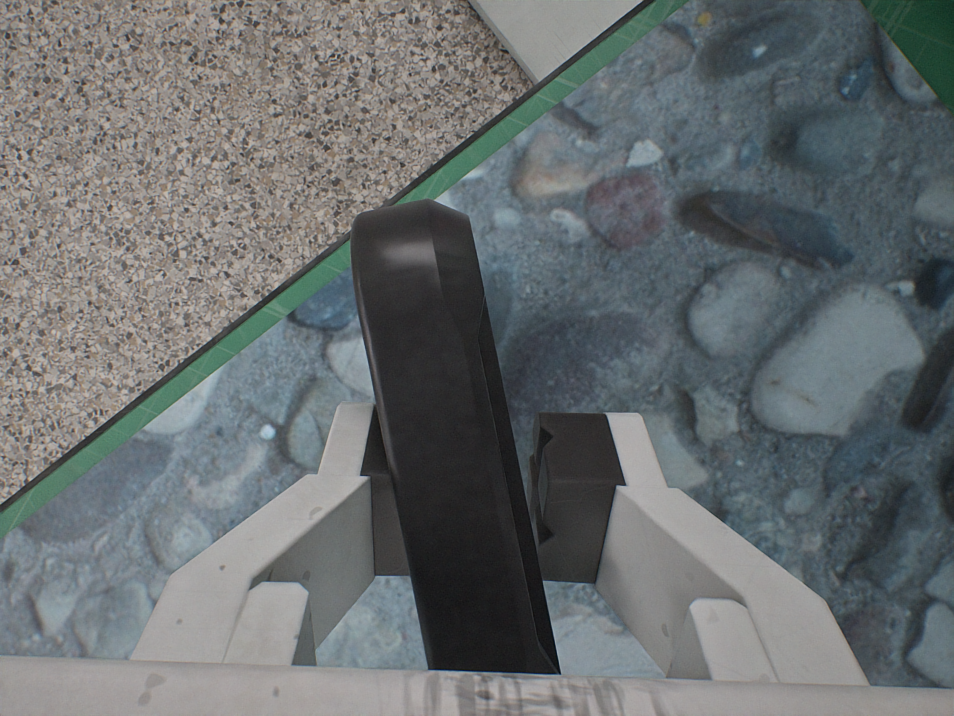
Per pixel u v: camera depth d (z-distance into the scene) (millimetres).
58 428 1047
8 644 243
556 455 85
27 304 1051
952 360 228
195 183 1040
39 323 1050
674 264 233
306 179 1032
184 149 1041
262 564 67
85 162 1048
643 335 233
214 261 1037
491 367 84
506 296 236
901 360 229
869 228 230
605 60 236
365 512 82
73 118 1050
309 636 66
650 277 233
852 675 59
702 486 232
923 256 229
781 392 231
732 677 58
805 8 232
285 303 240
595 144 235
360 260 81
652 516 76
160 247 1042
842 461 230
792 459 231
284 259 1032
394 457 79
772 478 231
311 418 239
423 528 79
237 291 1035
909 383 229
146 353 1041
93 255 1046
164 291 1041
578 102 235
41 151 1052
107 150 1047
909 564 228
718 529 74
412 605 236
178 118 1042
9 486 1050
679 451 232
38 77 1053
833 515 230
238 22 1039
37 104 1053
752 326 232
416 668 236
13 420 1050
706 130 233
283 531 71
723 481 232
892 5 231
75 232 1048
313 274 240
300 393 239
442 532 79
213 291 1037
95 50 1049
